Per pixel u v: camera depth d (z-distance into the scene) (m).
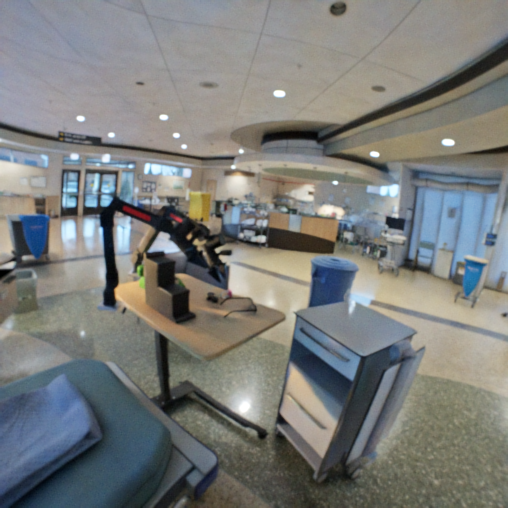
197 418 1.488
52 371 0.815
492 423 1.554
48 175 8.856
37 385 0.745
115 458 0.565
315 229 7.527
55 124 6.596
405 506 1.042
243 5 2.049
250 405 1.694
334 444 1.035
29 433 0.590
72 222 8.541
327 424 1.043
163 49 2.867
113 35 2.597
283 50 2.826
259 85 4.147
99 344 2.053
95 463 0.550
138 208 0.993
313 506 0.992
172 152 13.056
